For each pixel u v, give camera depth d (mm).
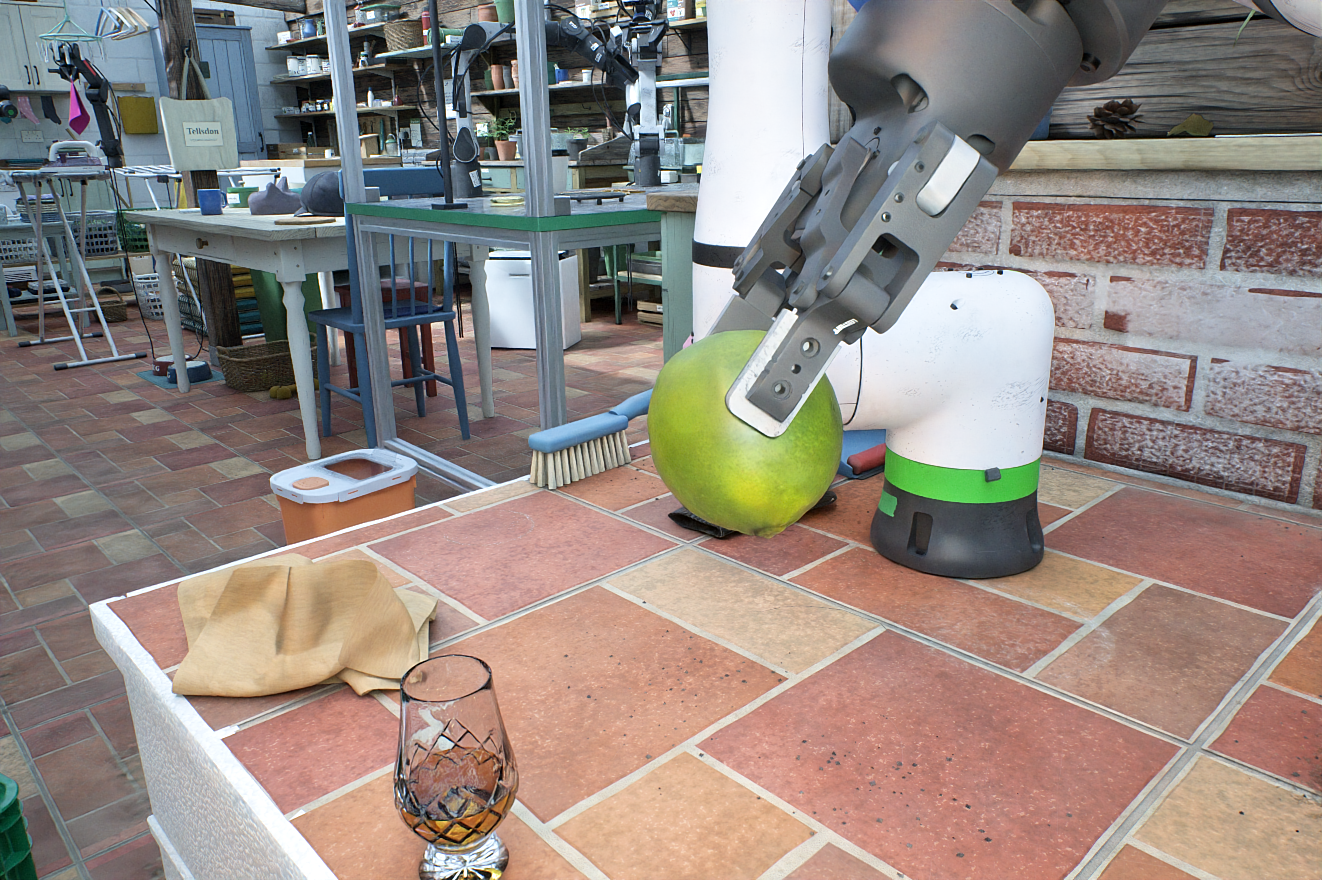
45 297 5554
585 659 712
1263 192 921
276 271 3018
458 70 2501
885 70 311
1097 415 1083
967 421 797
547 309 1895
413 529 965
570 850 522
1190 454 1019
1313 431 932
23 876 1094
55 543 2544
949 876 496
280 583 696
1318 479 936
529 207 1840
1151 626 742
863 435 1223
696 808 551
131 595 835
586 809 553
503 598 811
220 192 3619
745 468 322
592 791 567
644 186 2973
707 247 771
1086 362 1080
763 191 739
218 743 623
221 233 3163
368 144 7335
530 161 1817
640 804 555
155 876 1366
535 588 828
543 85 1773
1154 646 713
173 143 4197
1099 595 793
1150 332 1023
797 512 336
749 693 664
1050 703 645
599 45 2482
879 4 319
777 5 704
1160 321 1013
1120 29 305
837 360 777
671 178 4923
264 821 551
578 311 4908
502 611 789
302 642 657
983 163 279
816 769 582
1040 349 791
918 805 549
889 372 776
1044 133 1131
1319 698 645
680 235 1806
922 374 779
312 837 534
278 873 545
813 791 563
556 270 1890
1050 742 603
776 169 736
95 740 1685
